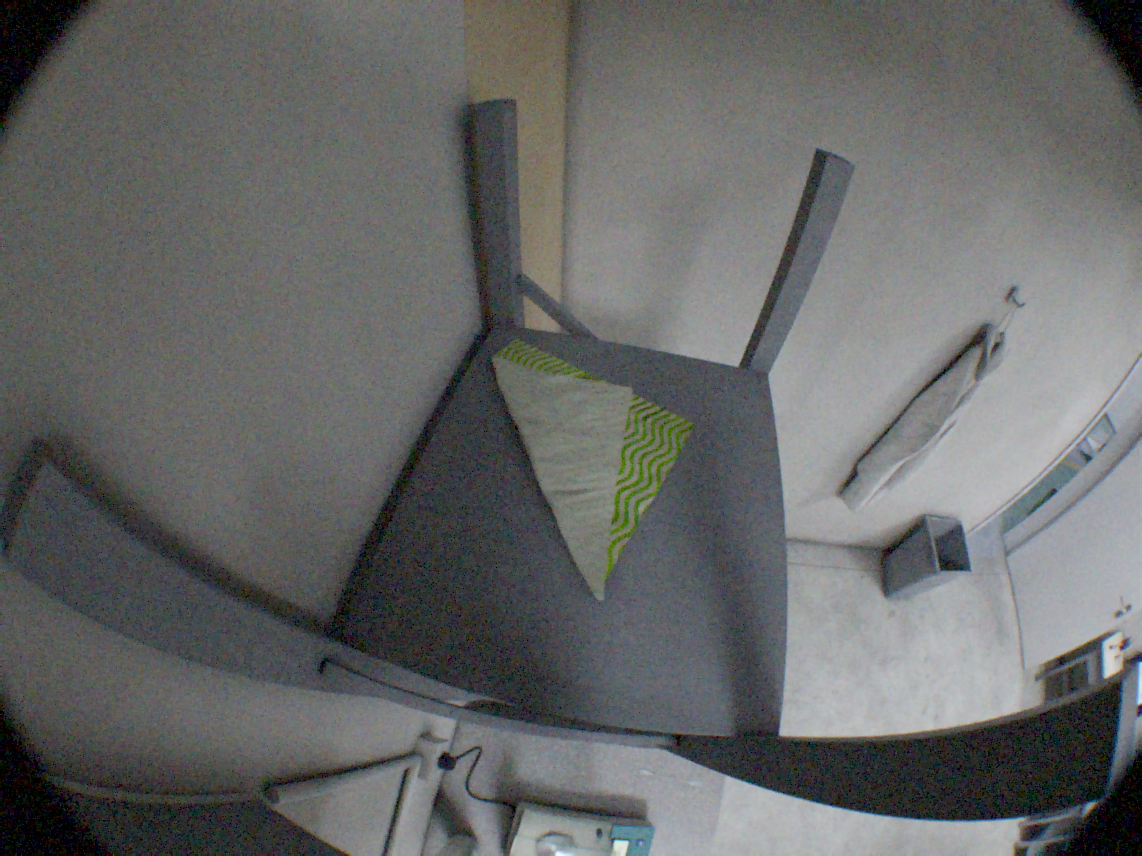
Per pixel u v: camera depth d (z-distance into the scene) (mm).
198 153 110
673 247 970
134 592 82
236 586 195
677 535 387
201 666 149
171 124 83
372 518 382
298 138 175
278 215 187
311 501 281
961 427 1124
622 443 454
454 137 364
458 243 455
